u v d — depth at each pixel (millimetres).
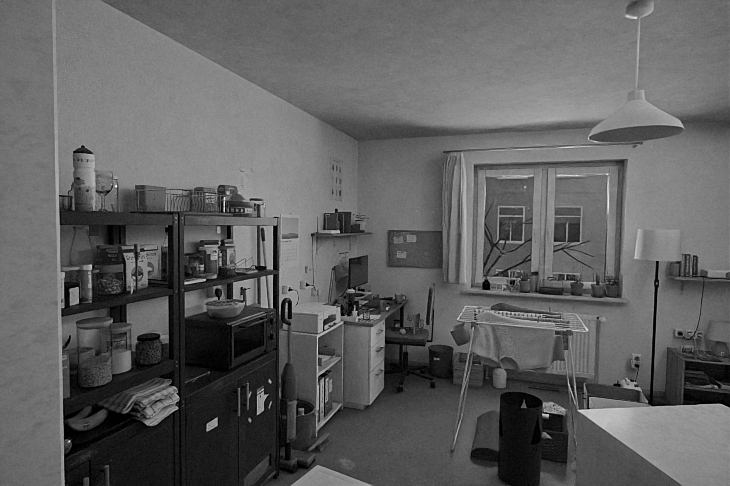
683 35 2050
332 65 2502
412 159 4560
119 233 1876
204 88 2407
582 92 2940
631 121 1669
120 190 1914
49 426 275
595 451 1479
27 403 266
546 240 4282
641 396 2914
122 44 1903
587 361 3959
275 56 2379
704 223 3723
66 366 1362
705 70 2499
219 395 2041
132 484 1582
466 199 4389
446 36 2096
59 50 1644
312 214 3734
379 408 3572
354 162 4665
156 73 2086
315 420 3073
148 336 1701
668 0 1737
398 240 4632
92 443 1438
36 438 270
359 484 1291
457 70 2555
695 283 3762
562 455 2781
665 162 3802
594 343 3935
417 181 4551
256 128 2897
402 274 4645
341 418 3379
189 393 1868
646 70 2512
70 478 1357
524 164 4341
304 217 3594
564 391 3997
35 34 261
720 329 3506
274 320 2458
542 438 2820
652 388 3677
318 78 2730
